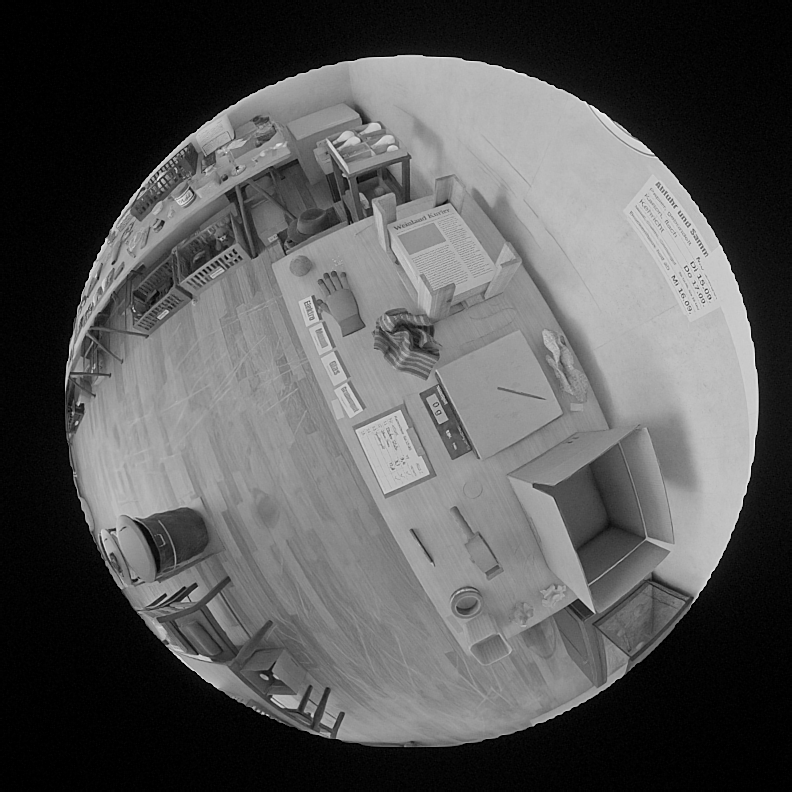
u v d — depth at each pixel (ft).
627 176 1.447
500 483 3.209
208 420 5.727
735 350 1.204
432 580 3.094
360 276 3.448
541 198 2.640
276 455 5.663
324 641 5.230
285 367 5.840
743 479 1.207
